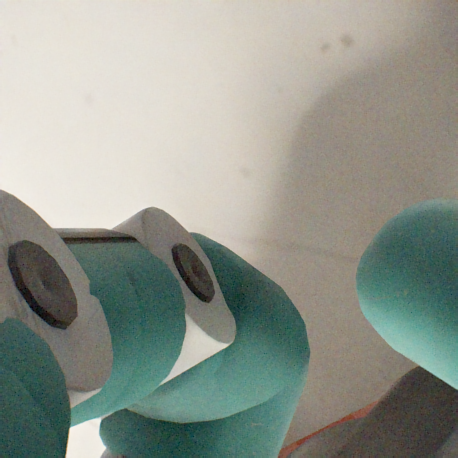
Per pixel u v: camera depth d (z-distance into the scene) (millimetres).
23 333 67
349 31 281
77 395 70
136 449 109
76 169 344
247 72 300
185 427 108
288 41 290
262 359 107
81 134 336
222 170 320
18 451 59
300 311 333
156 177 331
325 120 297
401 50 277
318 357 338
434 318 114
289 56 292
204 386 103
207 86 308
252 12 290
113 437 112
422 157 290
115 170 337
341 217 310
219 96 308
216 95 308
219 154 317
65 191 350
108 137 332
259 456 112
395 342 121
